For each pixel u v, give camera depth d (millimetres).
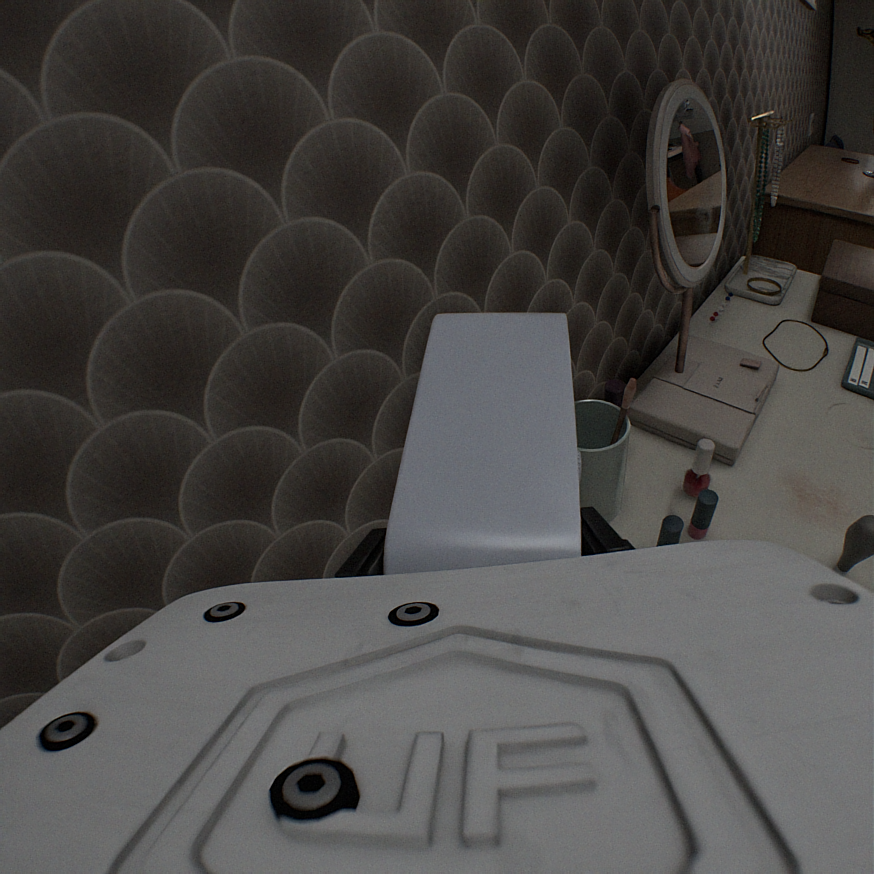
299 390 271
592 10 317
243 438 254
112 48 131
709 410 507
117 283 176
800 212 826
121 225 167
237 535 273
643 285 574
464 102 272
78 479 190
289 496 293
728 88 594
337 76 208
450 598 54
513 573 60
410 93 242
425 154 269
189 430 228
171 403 215
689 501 455
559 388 137
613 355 577
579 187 397
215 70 165
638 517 454
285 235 228
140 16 132
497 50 271
